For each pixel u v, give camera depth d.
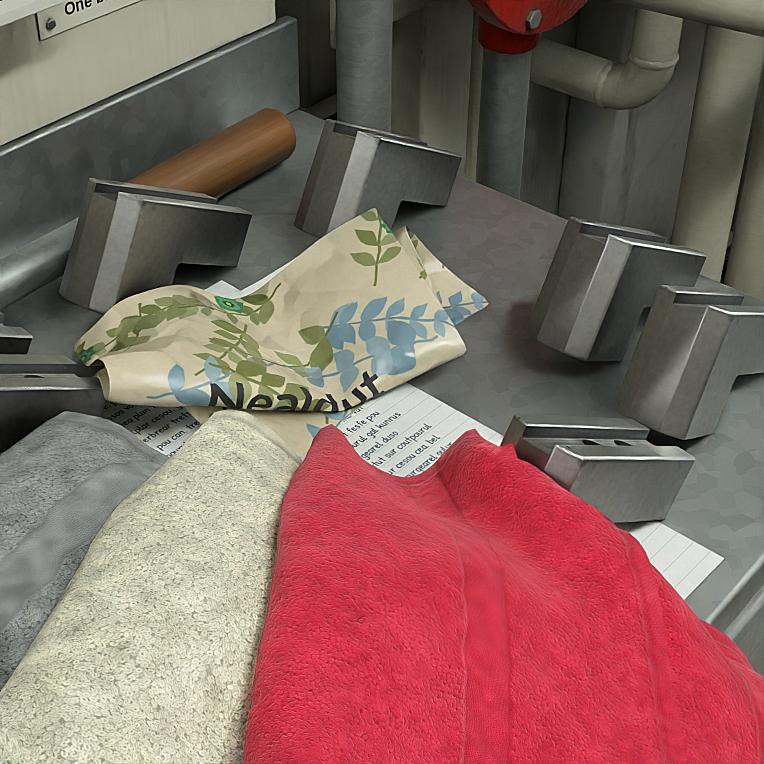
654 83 1.199
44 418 0.570
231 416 0.517
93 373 0.642
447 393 0.634
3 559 0.462
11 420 0.556
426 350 0.625
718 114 1.347
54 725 0.358
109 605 0.400
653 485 0.545
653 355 0.580
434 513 0.498
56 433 0.549
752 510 0.575
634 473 0.527
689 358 0.572
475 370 0.648
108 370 0.575
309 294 0.661
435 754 0.388
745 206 1.577
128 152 0.756
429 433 0.611
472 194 0.777
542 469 0.497
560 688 0.426
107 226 0.636
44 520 0.478
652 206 2.052
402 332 0.628
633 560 0.468
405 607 0.412
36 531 0.473
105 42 0.715
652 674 0.442
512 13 0.863
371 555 0.423
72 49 0.700
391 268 0.651
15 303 0.688
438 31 0.968
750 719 0.452
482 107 0.974
